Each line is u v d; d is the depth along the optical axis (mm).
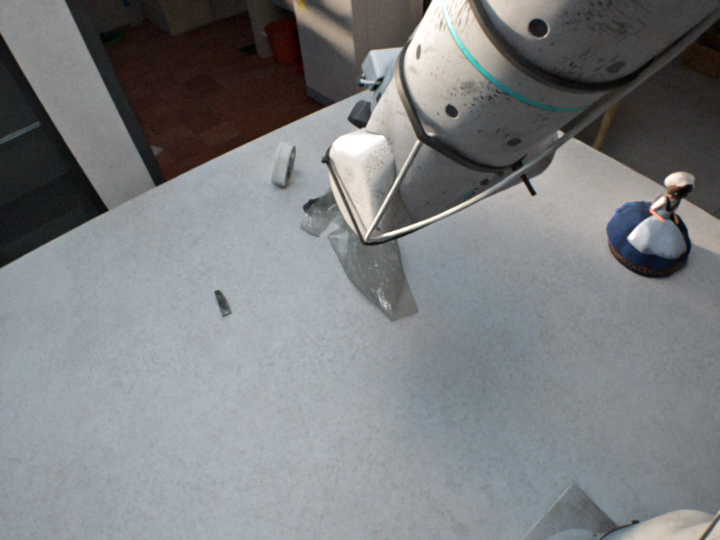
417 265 844
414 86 236
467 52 188
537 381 674
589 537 477
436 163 267
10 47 744
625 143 2258
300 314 790
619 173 986
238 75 3065
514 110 200
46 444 655
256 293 828
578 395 652
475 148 239
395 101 264
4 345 787
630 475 568
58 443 656
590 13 139
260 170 1077
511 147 234
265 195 1012
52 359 760
